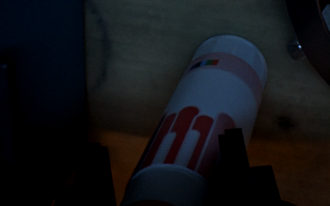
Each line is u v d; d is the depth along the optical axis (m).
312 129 0.300
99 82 0.319
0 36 0.231
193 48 0.300
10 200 0.231
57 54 0.280
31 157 0.267
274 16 0.285
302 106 0.297
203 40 0.297
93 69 0.317
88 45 0.313
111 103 0.322
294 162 0.308
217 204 0.212
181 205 0.201
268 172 0.210
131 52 0.309
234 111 0.247
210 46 0.287
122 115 0.322
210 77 0.260
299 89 0.294
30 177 0.268
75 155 0.313
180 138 0.226
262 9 0.285
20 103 0.252
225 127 0.237
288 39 0.287
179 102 0.249
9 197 0.231
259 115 0.304
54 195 0.295
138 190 0.208
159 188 0.206
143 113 0.319
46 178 0.284
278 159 0.309
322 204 0.312
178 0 0.293
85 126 0.322
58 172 0.296
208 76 0.261
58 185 0.298
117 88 0.318
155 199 0.202
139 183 0.212
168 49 0.303
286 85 0.295
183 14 0.295
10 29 0.237
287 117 0.301
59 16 0.277
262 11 0.285
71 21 0.290
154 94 0.314
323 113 0.295
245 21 0.289
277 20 0.285
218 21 0.292
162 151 0.221
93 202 0.194
